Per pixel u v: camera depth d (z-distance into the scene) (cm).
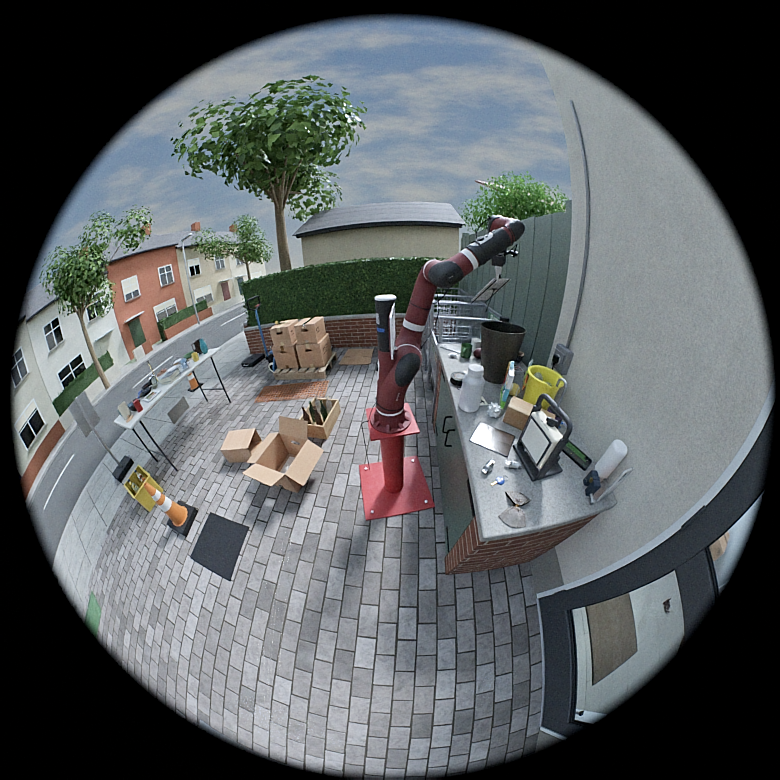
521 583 82.3
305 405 231.8
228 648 39.8
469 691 32.0
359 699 31.6
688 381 20.1
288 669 41.4
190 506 112.1
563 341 86.0
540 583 74.1
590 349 66.8
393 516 130.3
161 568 63.5
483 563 79.0
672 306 22.1
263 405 234.1
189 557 82.1
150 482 106.9
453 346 149.1
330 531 120.5
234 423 207.0
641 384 40.2
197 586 67.1
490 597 79.9
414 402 231.1
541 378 85.5
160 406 237.7
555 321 91.4
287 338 258.3
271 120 87.6
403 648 60.5
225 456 155.7
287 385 266.7
